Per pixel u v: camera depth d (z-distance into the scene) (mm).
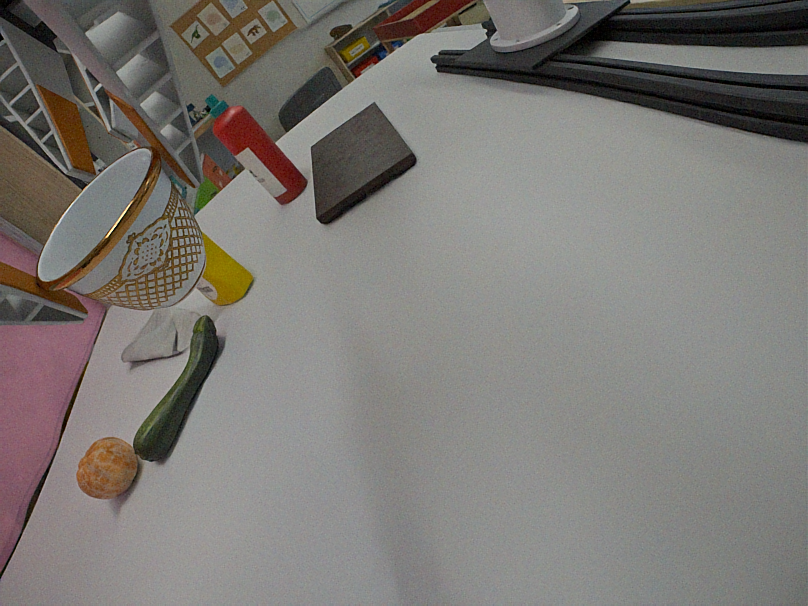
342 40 4211
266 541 242
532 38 417
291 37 3982
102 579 300
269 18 3764
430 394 252
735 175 221
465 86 536
